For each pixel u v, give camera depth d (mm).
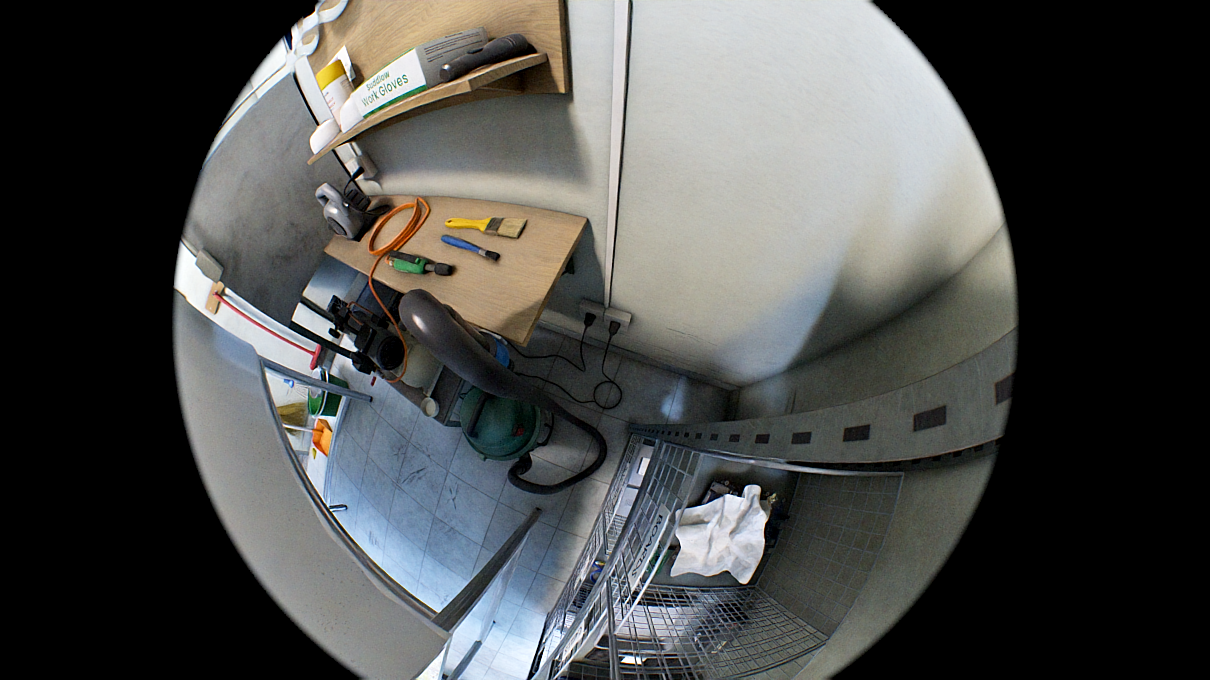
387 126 289
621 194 383
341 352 684
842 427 84
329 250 487
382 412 1027
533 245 431
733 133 215
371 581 121
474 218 470
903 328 232
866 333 358
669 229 415
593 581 652
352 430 958
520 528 645
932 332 143
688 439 333
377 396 1062
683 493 430
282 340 631
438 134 333
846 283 302
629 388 1111
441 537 777
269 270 270
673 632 240
